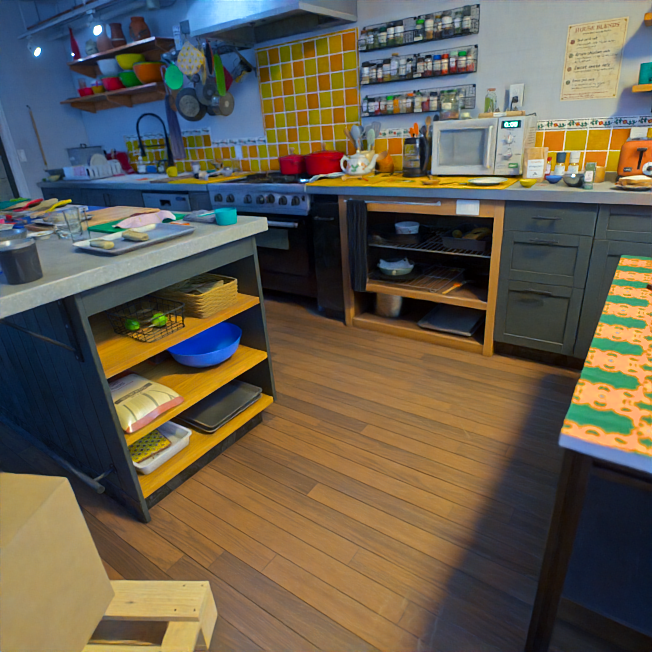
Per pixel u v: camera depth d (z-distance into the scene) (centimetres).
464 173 253.8
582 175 208.0
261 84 349.2
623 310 127.8
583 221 200.3
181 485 177.3
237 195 315.5
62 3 450.6
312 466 182.1
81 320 128.1
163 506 167.8
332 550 145.4
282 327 309.9
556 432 190.1
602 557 110.2
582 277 209.2
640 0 209.6
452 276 285.0
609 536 115.5
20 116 454.2
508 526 148.8
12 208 257.3
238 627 124.6
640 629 94.2
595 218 197.2
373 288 280.7
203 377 181.9
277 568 140.8
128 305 186.9
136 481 153.7
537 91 247.9
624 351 106.8
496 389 222.8
